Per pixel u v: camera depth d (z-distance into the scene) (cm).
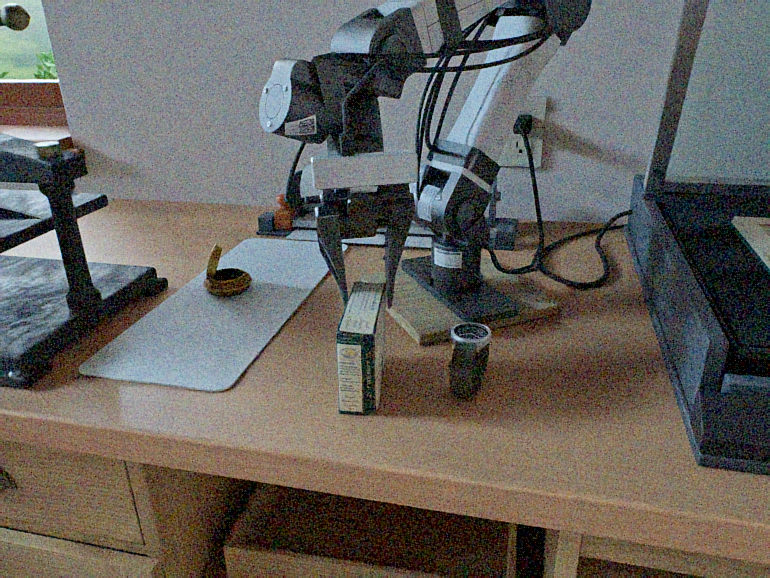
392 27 59.0
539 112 103.4
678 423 56.2
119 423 58.2
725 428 49.8
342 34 61.8
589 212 108.5
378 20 59.6
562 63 100.0
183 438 56.2
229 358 68.0
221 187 124.0
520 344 70.0
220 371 65.6
